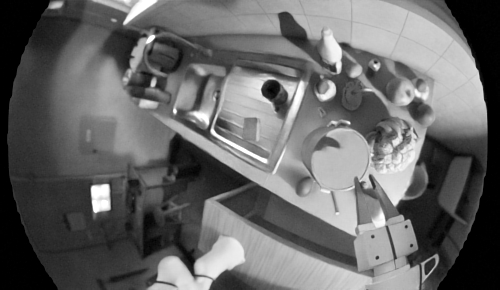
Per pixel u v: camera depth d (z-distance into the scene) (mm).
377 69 380
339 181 344
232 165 717
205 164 1991
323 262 498
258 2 423
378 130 345
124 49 1192
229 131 735
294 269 556
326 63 459
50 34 440
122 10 609
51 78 663
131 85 1199
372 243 159
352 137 331
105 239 1438
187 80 963
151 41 534
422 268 82
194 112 1098
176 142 2239
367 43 392
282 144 597
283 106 605
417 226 778
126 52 1224
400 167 301
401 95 320
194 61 885
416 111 350
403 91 314
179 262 479
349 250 905
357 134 327
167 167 2261
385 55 390
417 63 306
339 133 337
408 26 211
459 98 228
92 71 1016
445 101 325
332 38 339
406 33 238
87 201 1297
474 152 283
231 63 735
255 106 669
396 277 96
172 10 592
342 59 483
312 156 350
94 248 1364
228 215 741
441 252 420
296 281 544
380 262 133
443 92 299
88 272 957
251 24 591
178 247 2231
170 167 2170
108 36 995
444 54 173
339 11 322
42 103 645
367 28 326
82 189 1224
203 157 2013
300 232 1117
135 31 991
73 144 1057
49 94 695
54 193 888
